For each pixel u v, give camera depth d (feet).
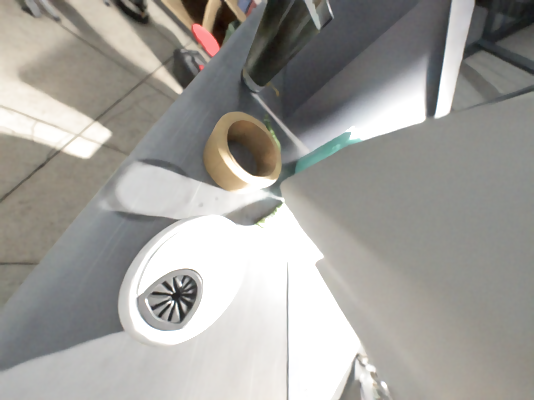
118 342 0.261
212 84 0.596
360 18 0.595
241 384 0.393
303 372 0.562
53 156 1.825
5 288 1.407
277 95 1.033
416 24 0.448
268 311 0.517
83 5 2.414
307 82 0.808
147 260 0.268
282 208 0.690
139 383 0.267
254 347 0.446
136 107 2.630
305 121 0.908
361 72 0.596
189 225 0.336
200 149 0.481
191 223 0.340
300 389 0.530
